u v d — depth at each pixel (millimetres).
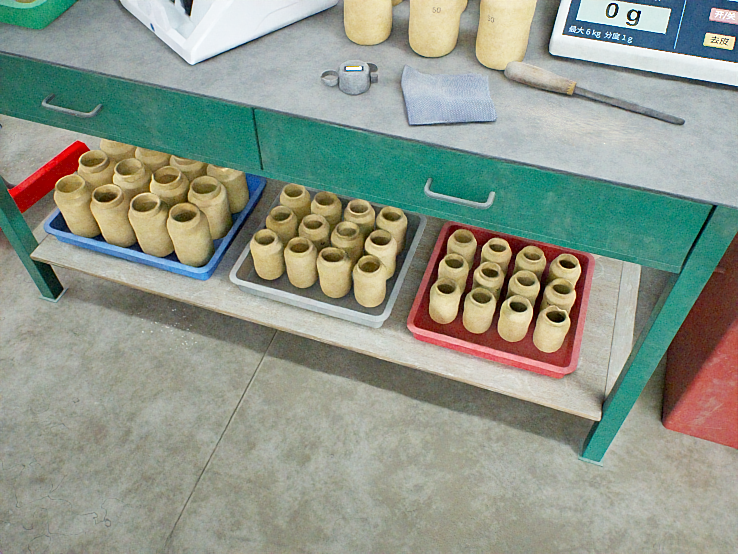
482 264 1484
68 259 1643
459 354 1461
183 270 1558
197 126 1125
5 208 1543
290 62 1076
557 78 1001
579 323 1450
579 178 949
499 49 1022
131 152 1719
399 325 1511
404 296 1563
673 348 1619
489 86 1032
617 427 1368
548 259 1616
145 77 1053
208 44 1050
